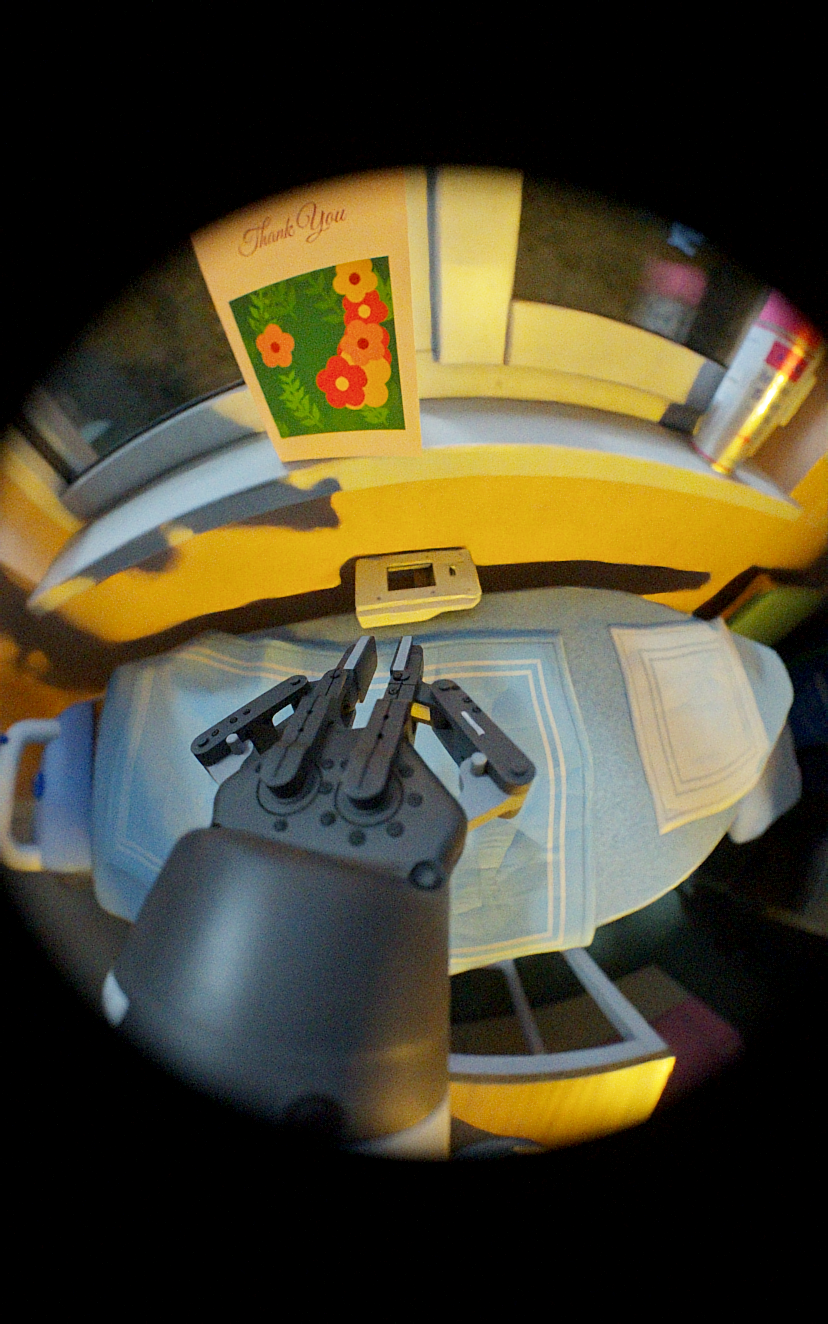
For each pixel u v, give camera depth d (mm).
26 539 119
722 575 419
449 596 276
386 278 61
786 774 428
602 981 260
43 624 195
